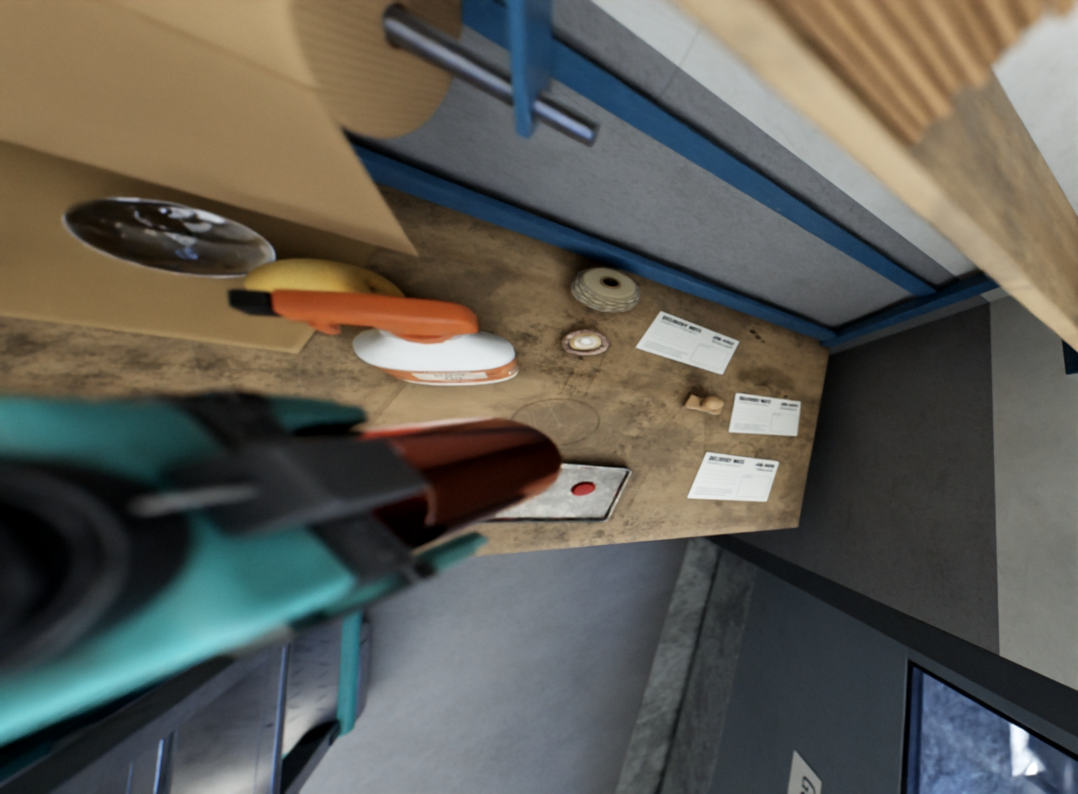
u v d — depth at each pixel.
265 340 0.343
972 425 0.597
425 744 0.823
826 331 0.786
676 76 0.301
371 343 0.298
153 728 0.357
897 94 0.115
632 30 0.270
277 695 0.535
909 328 0.809
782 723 0.831
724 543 1.093
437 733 0.837
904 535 0.617
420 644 0.846
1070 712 0.382
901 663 0.672
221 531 0.091
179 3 0.125
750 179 0.385
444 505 0.160
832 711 0.744
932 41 0.103
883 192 0.415
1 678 0.066
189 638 0.080
